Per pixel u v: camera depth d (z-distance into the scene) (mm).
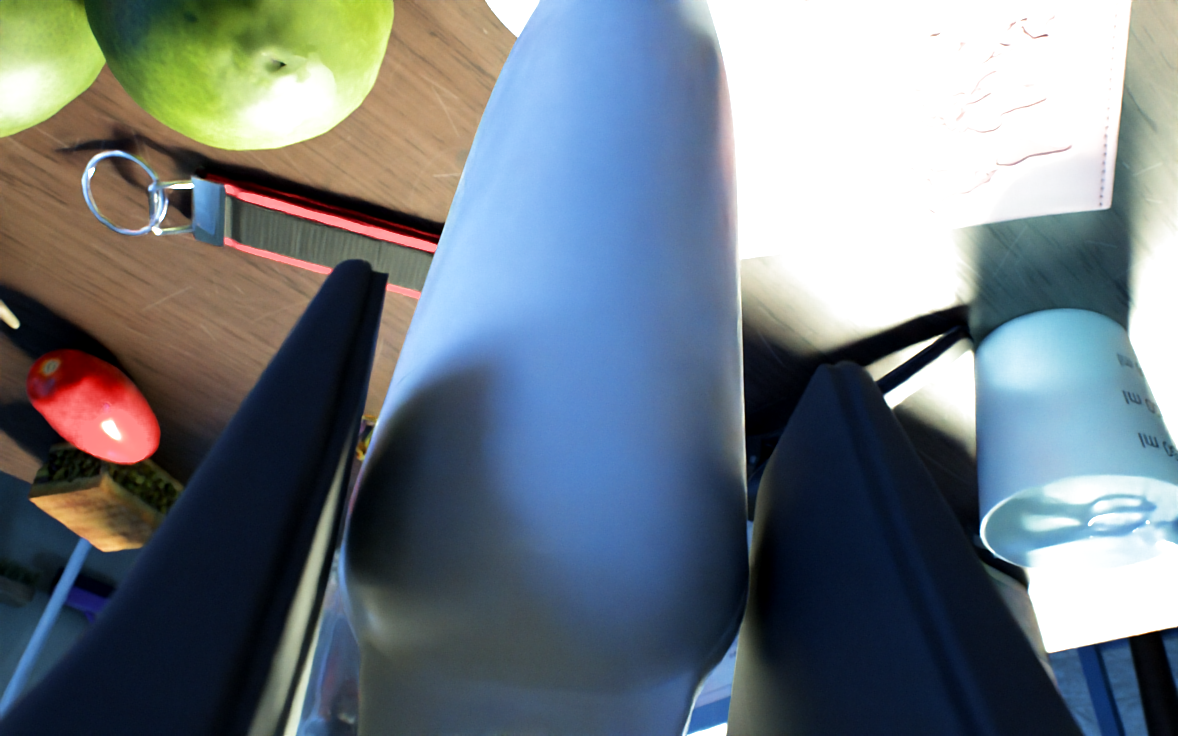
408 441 63
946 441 430
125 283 403
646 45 98
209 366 443
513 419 61
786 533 65
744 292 370
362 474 67
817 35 269
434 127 324
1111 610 534
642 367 66
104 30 226
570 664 59
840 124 291
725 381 72
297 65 227
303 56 227
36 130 343
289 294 398
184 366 445
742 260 357
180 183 346
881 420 60
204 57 220
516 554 57
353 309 56
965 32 264
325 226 356
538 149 84
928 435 428
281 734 52
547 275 71
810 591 60
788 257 354
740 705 67
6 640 1767
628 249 74
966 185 304
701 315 74
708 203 85
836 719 55
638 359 66
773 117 292
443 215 355
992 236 336
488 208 80
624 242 74
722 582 62
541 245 74
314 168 344
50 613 1695
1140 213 322
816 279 361
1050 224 329
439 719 60
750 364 403
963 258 345
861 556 55
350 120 325
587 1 105
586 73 92
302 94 234
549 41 100
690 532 60
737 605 65
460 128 323
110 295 410
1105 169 295
